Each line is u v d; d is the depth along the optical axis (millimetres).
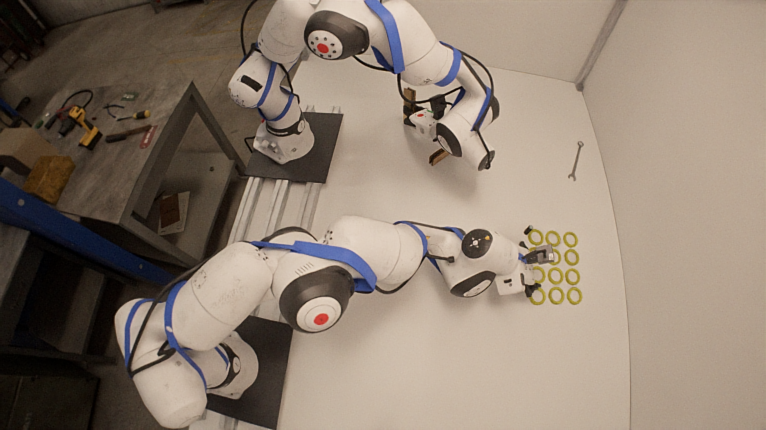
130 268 1234
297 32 583
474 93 734
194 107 1476
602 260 916
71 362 1469
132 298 1707
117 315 444
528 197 1025
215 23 3127
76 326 1316
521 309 859
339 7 501
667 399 570
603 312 838
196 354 537
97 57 3085
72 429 1137
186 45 2956
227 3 3352
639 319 766
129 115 1266
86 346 1291
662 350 639
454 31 1197
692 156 623
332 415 736
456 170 1075
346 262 485
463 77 685
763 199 410
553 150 1116
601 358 774
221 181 1849
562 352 793
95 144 1186
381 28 529
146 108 1279
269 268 474
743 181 462
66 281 1437
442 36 1228
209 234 1702
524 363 787
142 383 388
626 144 936
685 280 611
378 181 1058
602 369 759
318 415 735
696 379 501
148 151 1153
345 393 764
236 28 3029
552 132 1156
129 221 1071
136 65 2875
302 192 1043
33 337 1332
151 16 3436
